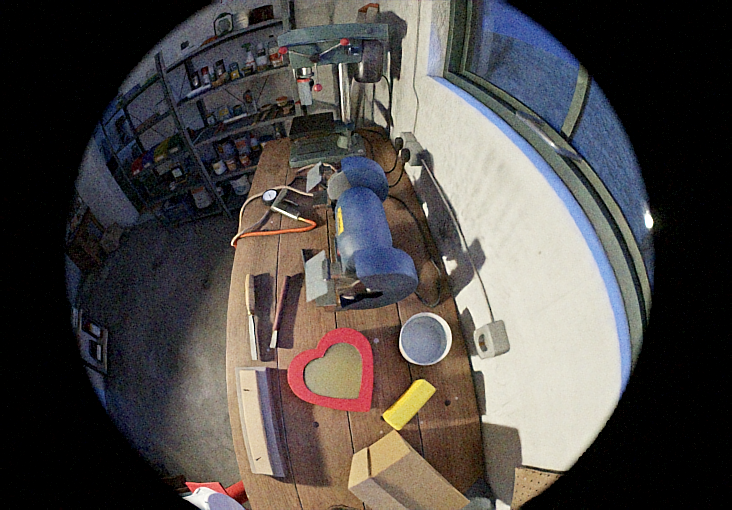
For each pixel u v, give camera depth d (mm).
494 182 349
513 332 333
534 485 117
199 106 1197
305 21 857
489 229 396
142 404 929
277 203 741
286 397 459
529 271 289
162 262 1697
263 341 532
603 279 146
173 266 1671
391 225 718
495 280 393
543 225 246
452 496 186
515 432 269
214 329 1388
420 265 643
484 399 416
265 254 670
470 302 505
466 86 409
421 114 595
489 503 210
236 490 427
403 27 468
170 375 1150
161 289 1541
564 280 211
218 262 1686
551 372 219
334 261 654
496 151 318
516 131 310
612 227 152
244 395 416
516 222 310
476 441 375
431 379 479
